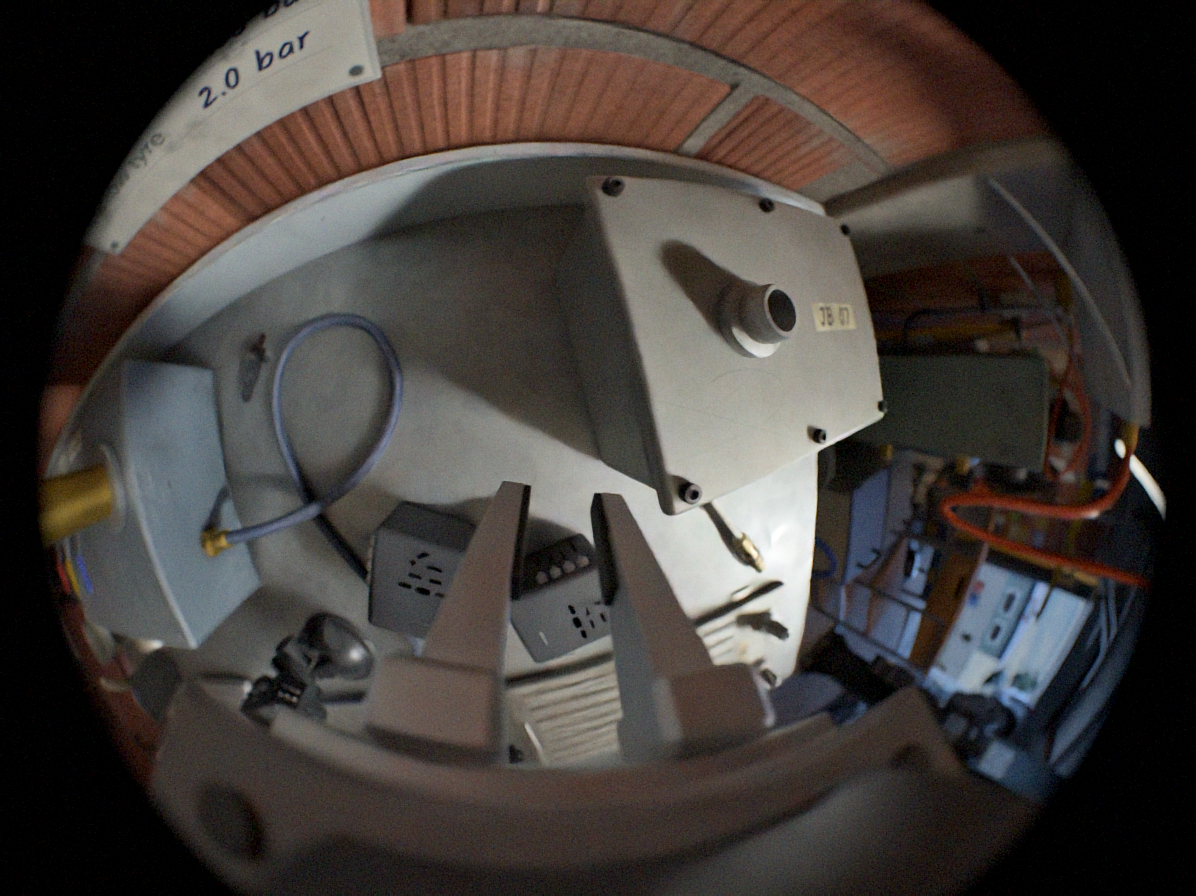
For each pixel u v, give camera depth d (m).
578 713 0.239
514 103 0.101
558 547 0.215
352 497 0.174
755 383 0.132
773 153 0.152
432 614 0.152
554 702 0.232
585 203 0.103
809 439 0.149
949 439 0.301
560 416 0.210
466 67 0.064
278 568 0.157
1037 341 0.714
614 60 0.076
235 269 0.087
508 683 0.224
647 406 0.119
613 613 0.060
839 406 0.155
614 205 0.101
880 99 0.053
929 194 0.113
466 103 0.090
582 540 0.213
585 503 0.225
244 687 0.130
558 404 0.209
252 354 0.121
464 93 0.082
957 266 0.268
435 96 0.077
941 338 1.168
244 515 0.143
